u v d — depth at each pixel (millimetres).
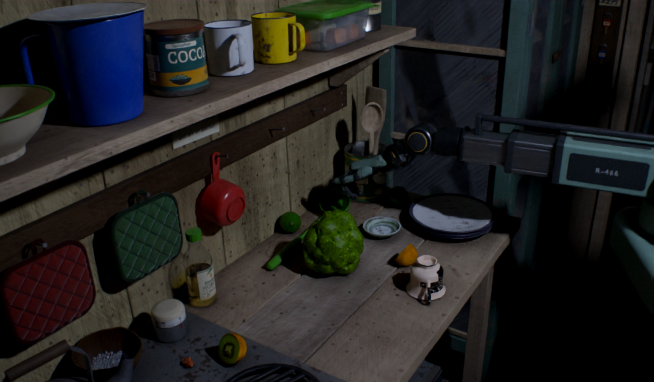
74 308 977
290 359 1080
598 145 1201
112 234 1023
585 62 2142
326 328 1163
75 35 775
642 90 2147
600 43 2072
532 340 2376
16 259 901
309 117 1508
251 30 1079
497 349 2334
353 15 1431
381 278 1318
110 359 1062
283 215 1497
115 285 1113
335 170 1721
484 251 1410
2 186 666
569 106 2175
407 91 1742
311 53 1241
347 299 1250
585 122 2221
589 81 2141
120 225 1032
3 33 833
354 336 1139
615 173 1186
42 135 811
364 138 1829
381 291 1273
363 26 1439
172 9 1089
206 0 1157
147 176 1095
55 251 931
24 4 850
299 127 1480
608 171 1191
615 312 2521
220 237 1348
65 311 963
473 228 1443
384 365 1062
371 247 1442
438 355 2313
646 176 1162
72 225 977
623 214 1298
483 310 1662
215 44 1052
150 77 969
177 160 1153
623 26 2027
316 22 1486
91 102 818
